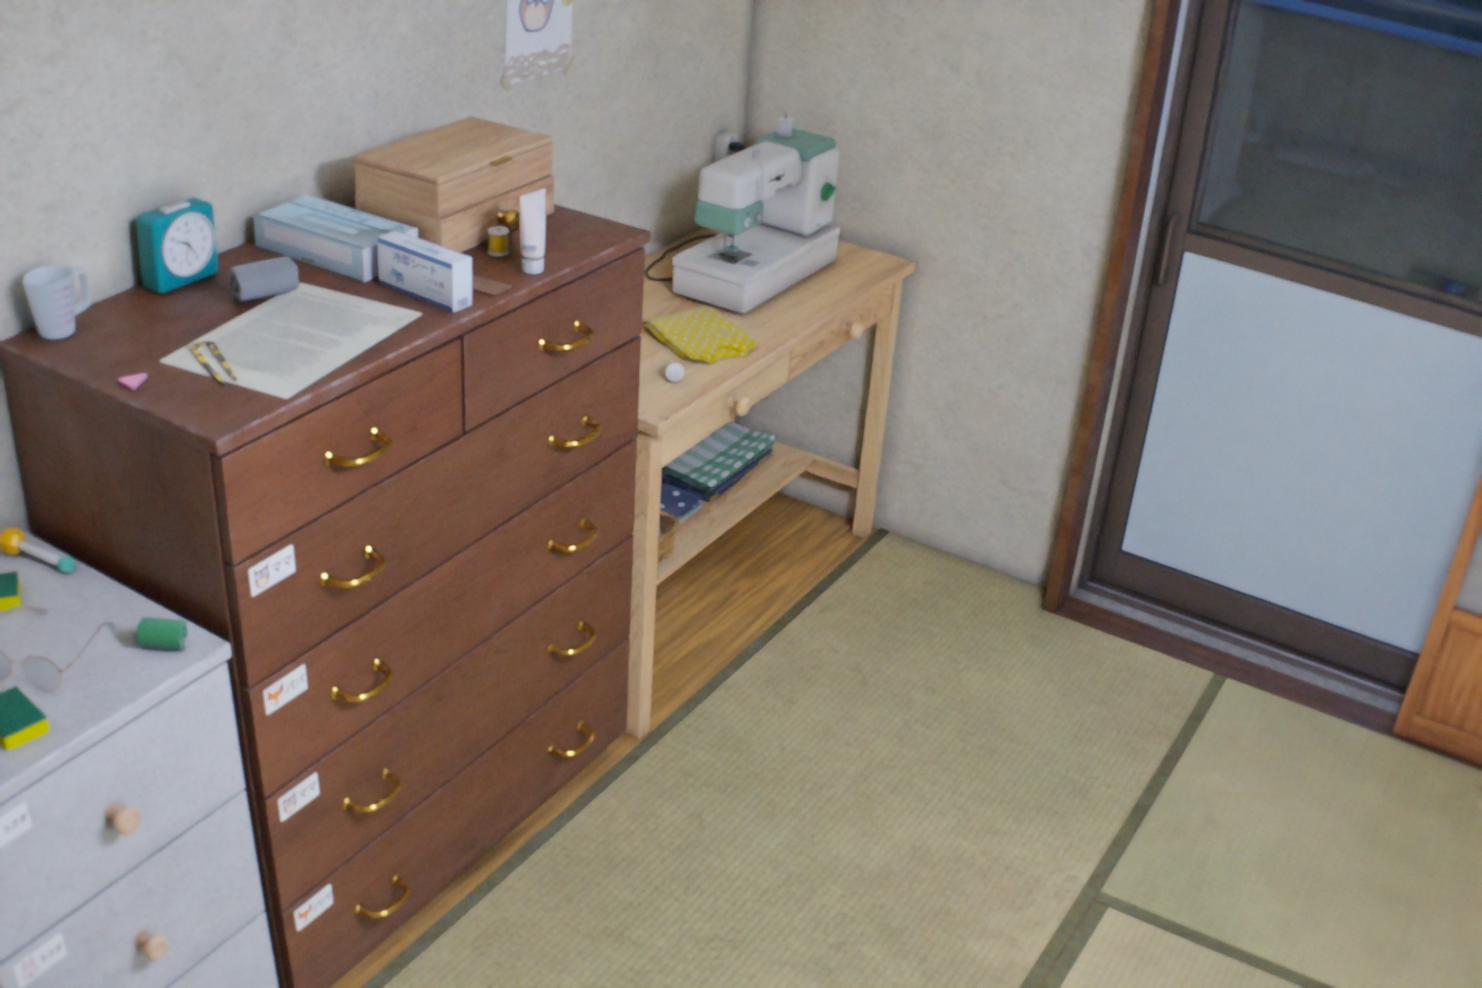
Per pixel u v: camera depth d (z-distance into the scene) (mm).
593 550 2626
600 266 2382
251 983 2159
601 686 2804
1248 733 3152
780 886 2693
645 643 2913
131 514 1953
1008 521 3567
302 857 2179
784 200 3219
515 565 2432
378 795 2300
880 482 3712
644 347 2918
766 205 3247
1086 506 3430
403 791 2355
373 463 2051
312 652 2061
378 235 2230
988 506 3580
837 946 2577
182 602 1970
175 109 2113
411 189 2259
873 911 2654
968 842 2822
